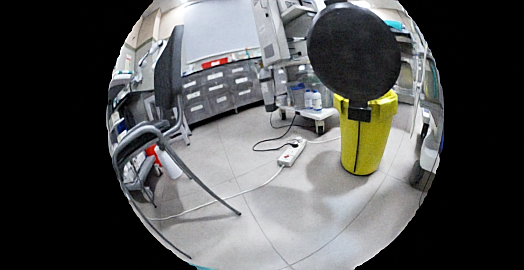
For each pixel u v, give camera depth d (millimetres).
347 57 299
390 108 349
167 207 441
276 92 2346
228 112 2372
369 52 244
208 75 1733
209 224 398
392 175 417
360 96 339
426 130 411
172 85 285
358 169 508
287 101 1207
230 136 1311
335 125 1078
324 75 394
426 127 416
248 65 1996
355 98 360
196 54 2076
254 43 2597
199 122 2170
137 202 317
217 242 306
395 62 206
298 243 299
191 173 309
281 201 513
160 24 1374
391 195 322
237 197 567
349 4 209
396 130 723
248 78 2048
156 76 465
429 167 147
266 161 823
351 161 527
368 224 264
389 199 311
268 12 737
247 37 2486
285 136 1092
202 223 397
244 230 381
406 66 1164
